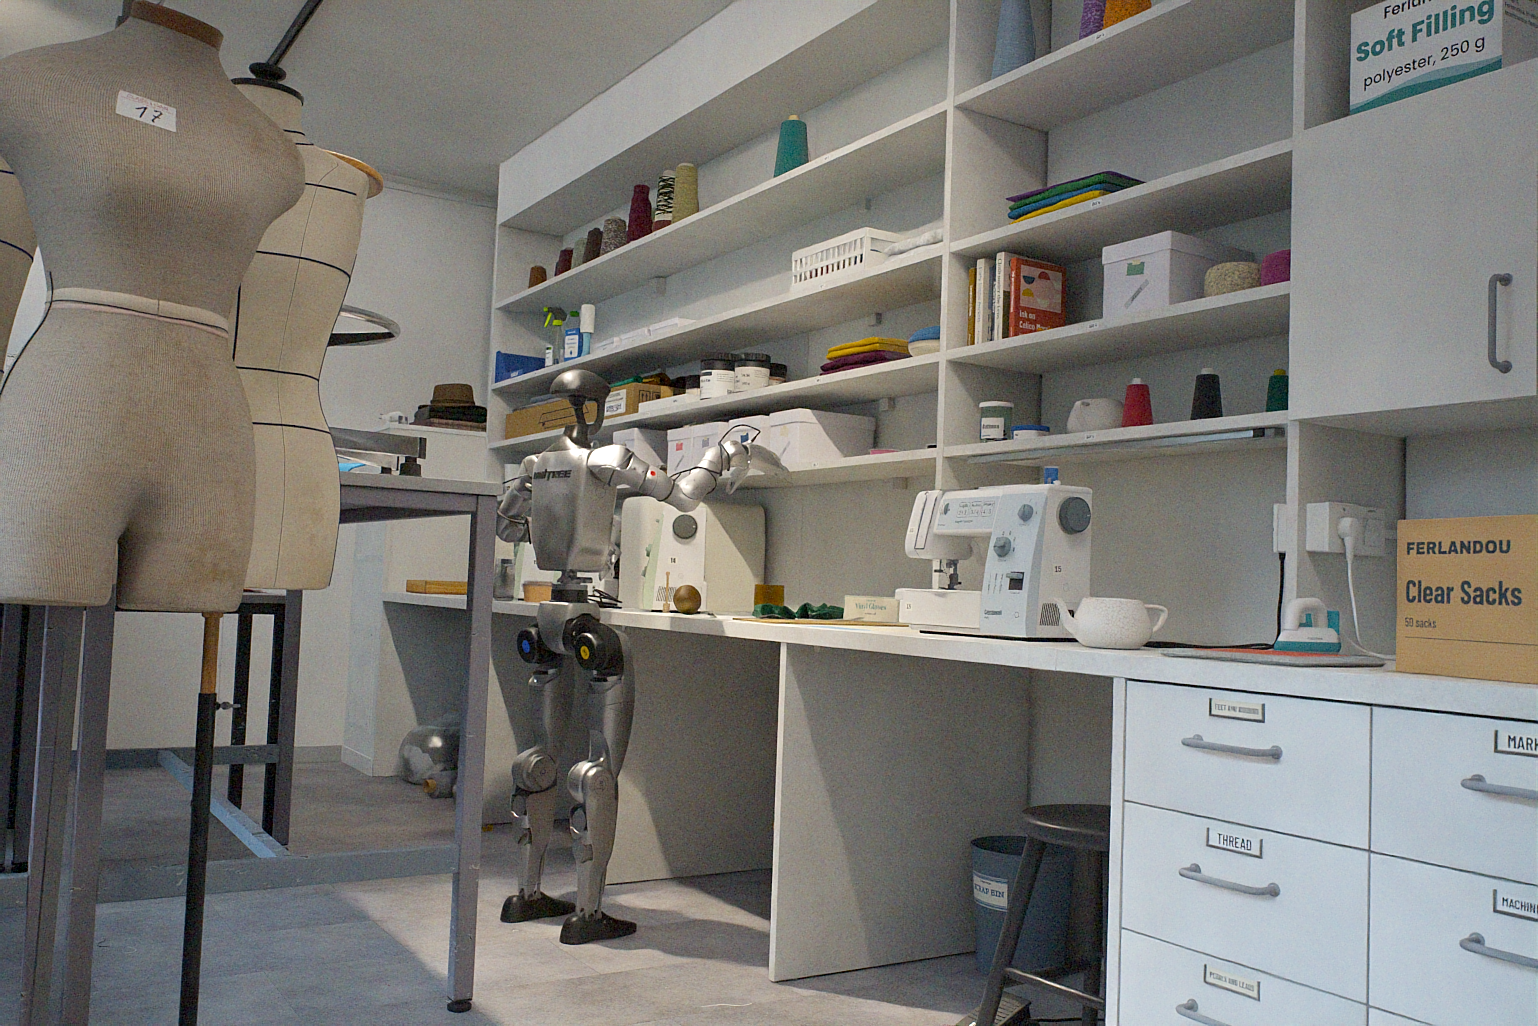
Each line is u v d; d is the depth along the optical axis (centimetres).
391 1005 248.5
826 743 279.6
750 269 433.2
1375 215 208.6
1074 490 239.7
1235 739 179.4
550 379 517.2
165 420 154.2
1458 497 226.0
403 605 528.1
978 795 302.0
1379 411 206.4
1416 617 170.2
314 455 205.1
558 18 412.1
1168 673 189.0
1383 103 215.4
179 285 157.5
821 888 278.0
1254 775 176.5
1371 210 209.3
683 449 408.9
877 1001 262.1
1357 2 232.2
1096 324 261.1
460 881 246.5
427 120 509.4
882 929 286.3
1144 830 191.7
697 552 350.2
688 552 350.1
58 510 146.7
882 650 246.3
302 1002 248.3
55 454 147.7
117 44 159.2
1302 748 170.6
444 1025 238.6
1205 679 183.5
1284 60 261.5
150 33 160.9
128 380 152.0
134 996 248.1
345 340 274.9
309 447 204.6
